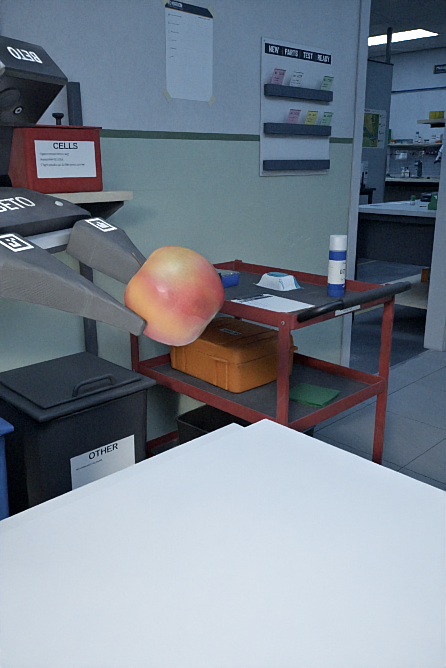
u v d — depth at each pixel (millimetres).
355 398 1790
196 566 681
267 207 2435
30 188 1481
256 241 2430
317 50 2445
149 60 1907
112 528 751
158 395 2225
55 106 1719
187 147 2085
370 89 7843
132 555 700
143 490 837
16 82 367
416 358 3744
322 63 2483
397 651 562
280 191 2470
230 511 787
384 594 636
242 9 2132
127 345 2076
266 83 2281
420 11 7098
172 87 1989
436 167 9806
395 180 9545
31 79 376
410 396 3148
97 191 1617
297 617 604
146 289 360
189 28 1988
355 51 2629
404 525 755
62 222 432
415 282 4841
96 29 1760
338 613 609
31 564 685
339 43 2542
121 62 1839
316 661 551
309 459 922
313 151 2557
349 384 1950
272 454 938
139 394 1639
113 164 1892
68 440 1509
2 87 361
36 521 767
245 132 2264
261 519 769
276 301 1777
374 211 4151
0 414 1629
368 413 2940
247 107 2245
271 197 2439
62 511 788
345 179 2768
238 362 1835
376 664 548
